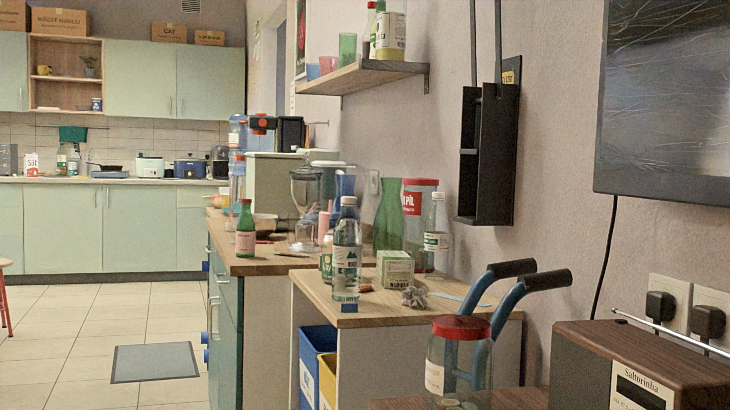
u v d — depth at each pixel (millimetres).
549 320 1280
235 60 6016
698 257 922
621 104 960
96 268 5607
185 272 5883
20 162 5875
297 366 1718
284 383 1812
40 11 5554
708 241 905
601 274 1019
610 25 984
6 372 3446
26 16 5579
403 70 1848
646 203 1022
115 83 5741
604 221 1120
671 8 865
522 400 982
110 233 5613
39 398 3113
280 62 5374
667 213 979
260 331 1779
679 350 759
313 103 3355
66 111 5668
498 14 1347
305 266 1793
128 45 5743
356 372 1249
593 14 1151
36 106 5834
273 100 5287
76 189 5504
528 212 1356
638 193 925
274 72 5269
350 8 2683
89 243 5573
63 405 3040
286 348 1804
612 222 1011
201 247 5844
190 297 5262
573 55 1208
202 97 5962
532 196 1341
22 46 5507
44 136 5911
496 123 1384
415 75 1977
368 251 2047
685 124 841
